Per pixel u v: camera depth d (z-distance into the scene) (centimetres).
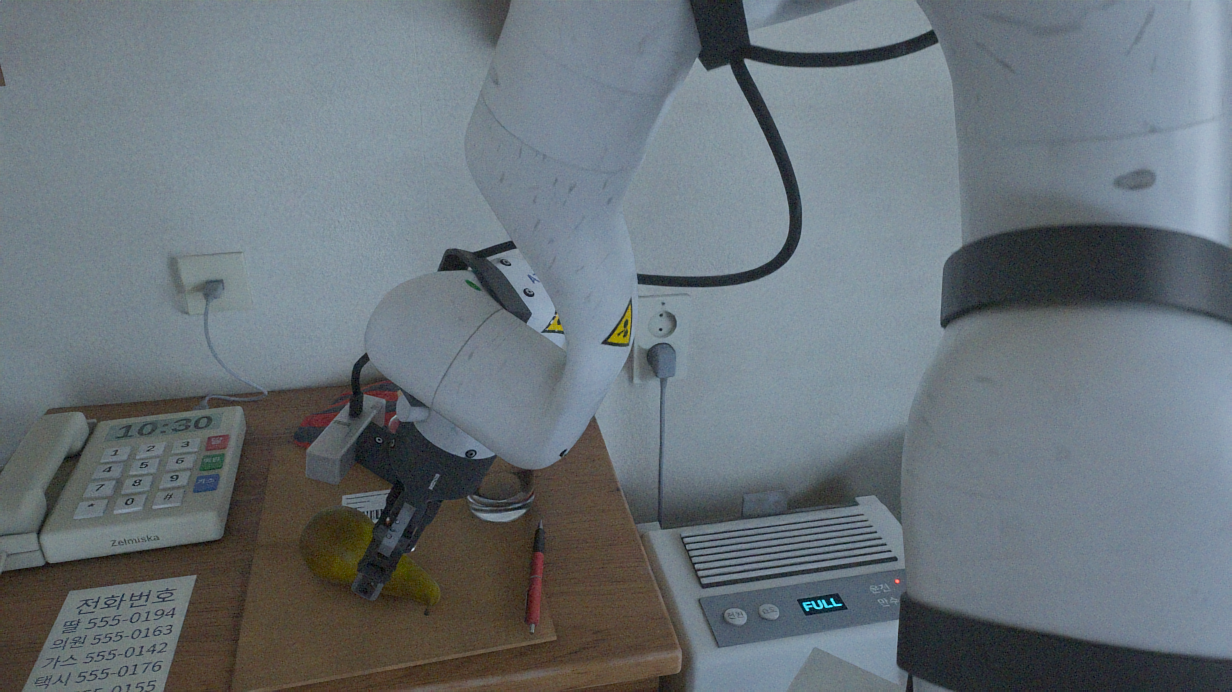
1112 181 24.6
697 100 95.8
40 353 92.2
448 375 47.1
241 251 92.2
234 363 97.5
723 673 85.0
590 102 35.0
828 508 108.3
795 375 115.0
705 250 104.1
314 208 91.9
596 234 40.7
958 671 23.9
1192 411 19.9
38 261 88.0
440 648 62.8
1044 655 22.5
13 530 68.9
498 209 39.1
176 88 83.9
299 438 86.8
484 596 68.0
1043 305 22.7
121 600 66.9
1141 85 23.5
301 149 89.0
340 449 59.8
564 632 65.1
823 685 62.8
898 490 128.2
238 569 70.8
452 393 47.4
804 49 95.9
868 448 123.3
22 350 91.6
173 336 94.6
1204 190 24.8
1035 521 21.8
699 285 45.0
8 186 84.3
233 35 83.0
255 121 86.9
